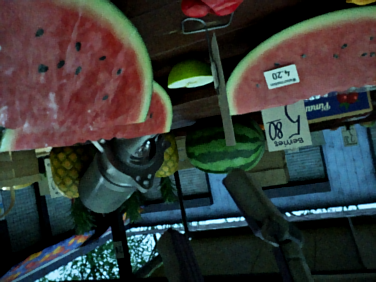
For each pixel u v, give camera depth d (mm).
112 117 336
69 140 478
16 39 219
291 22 426
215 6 281
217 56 372
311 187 6446
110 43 285
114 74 308
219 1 279
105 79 301
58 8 232
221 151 1040
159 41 454
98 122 323
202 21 402
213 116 1092
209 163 1074
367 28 400
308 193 6471
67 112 286
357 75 442
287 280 126
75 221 941
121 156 691
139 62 326
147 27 397
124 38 295
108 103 321
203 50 536
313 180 6590
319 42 424
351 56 428
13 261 4955
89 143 1070
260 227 145
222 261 3698
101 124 328
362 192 6312
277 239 135
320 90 468
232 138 372
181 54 535
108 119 333
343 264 3034
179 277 159
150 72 348
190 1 282
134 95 347
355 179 6344
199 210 7513
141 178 711
